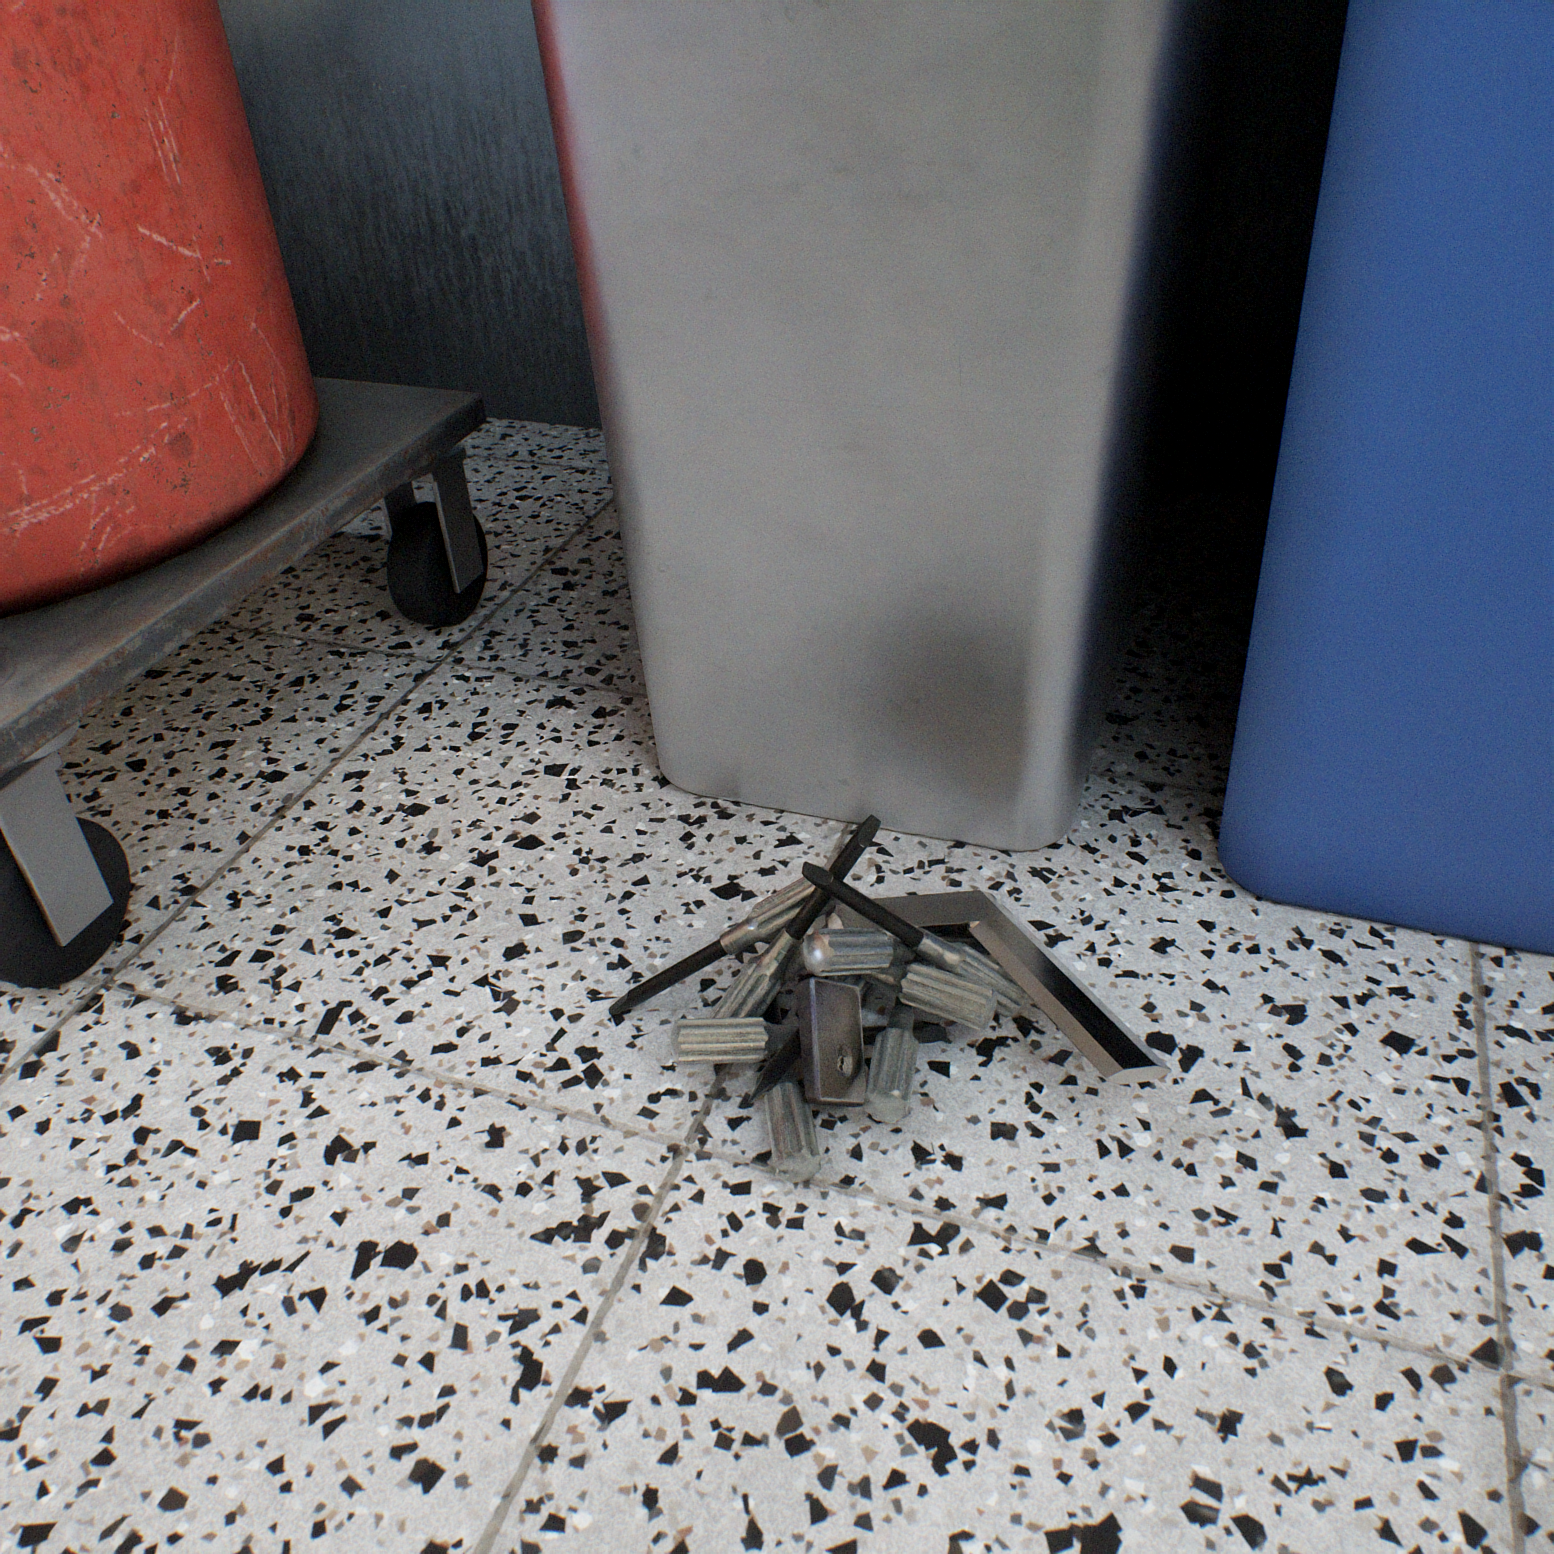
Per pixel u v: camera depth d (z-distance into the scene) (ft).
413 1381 1.518
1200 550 3.060
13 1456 1.467
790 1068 1.815
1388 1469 1.393
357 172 3.619
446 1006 1.993
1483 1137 1.723
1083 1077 1.831
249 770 2.513
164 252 1.940
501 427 3.857
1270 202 2.899
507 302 3.685
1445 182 1.440
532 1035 1.938
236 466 2.148
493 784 2.443
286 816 2.391
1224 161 2.885
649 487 2.019
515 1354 1.539
